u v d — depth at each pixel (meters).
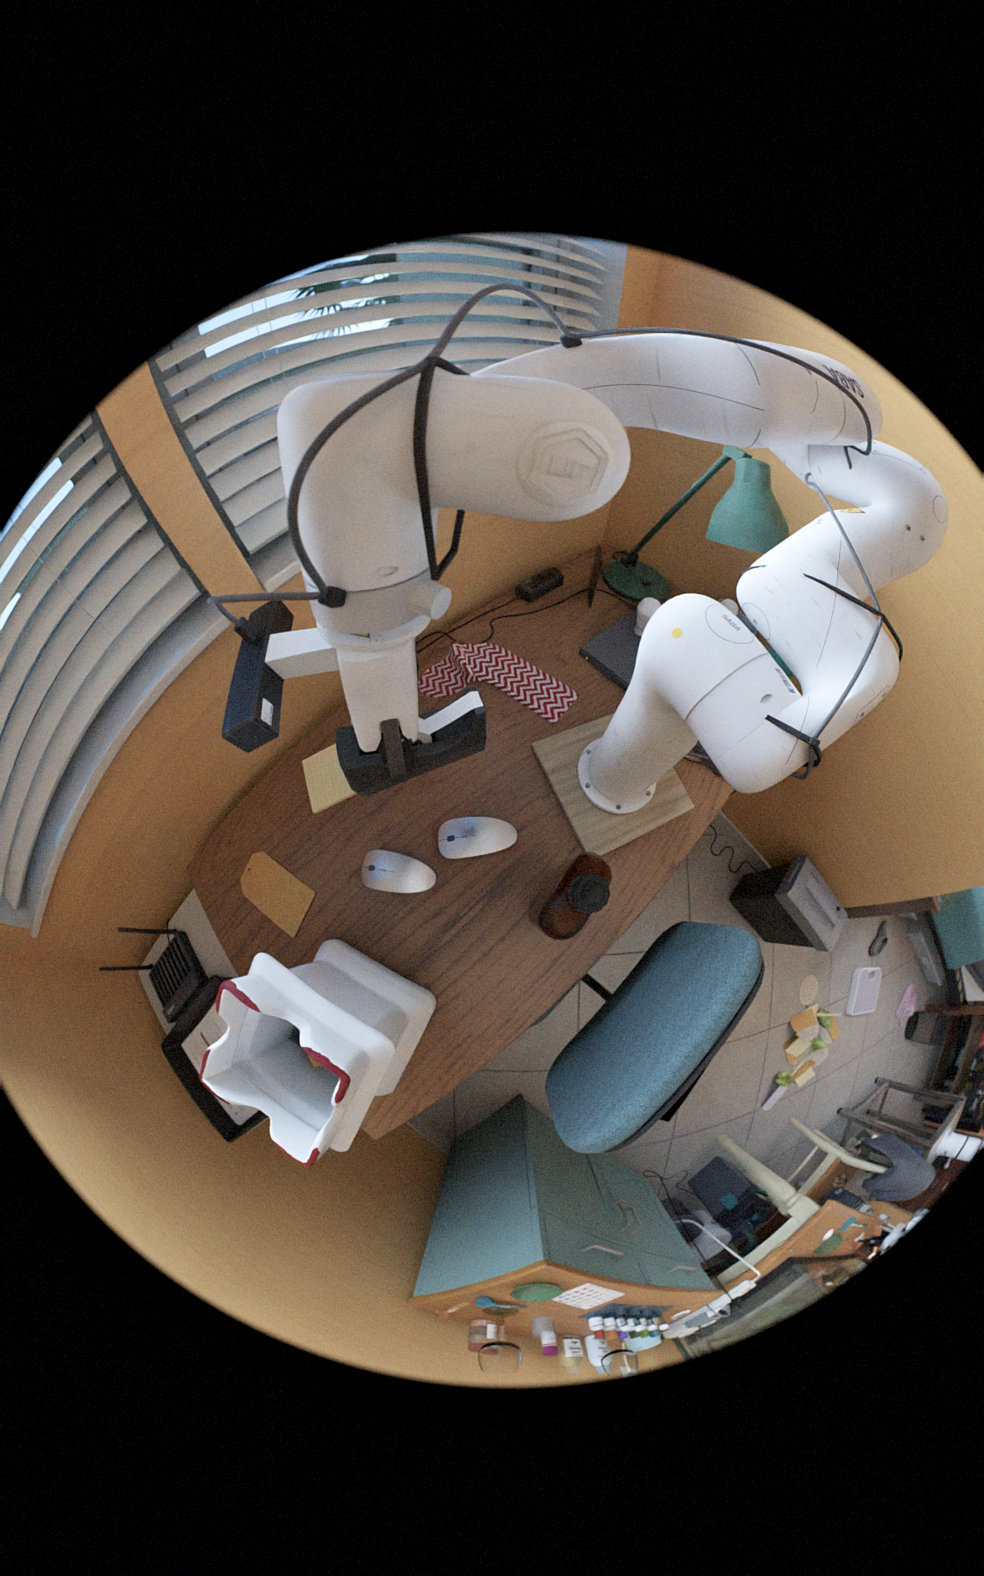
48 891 0.175
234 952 0.415
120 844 0.323
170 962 0.424
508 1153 0.650
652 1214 0.505
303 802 0.491
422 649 0.574
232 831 0.474
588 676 0.563
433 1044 0.394
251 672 0.160
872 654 0.129
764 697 0.183
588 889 0.251
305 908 0.440
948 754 0.310
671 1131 0.888
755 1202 0.445
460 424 0.066
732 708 0.197
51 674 0.115
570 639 0.589
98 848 0.279
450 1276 0.224
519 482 0.093
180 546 0.174
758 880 1.054
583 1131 0.263
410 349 0.137
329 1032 0.217
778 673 0.183
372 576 0.125
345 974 0.348
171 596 0.228
